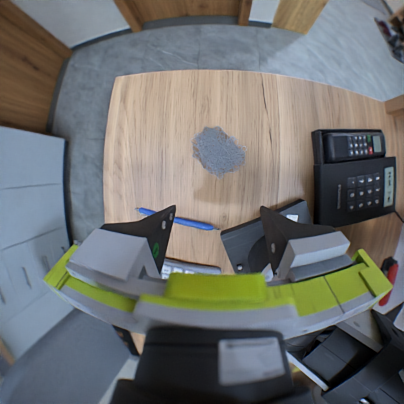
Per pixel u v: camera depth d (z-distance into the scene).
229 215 0.226
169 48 1.023
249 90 0.234
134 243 0.070
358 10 0.997
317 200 0.210
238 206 0.226
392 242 0.204
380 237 0.208
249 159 0.229
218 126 0.222
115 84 0.243
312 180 0.223
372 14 0.989
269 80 0.233
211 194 0.228
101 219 0.979
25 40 0.559
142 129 0.237
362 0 1.003
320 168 0.204
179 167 0.232
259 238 0.207
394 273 0.159
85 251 0.058
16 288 0.314
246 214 0.225
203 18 1.027
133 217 0.231
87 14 0.714
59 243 0.782
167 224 0.112
